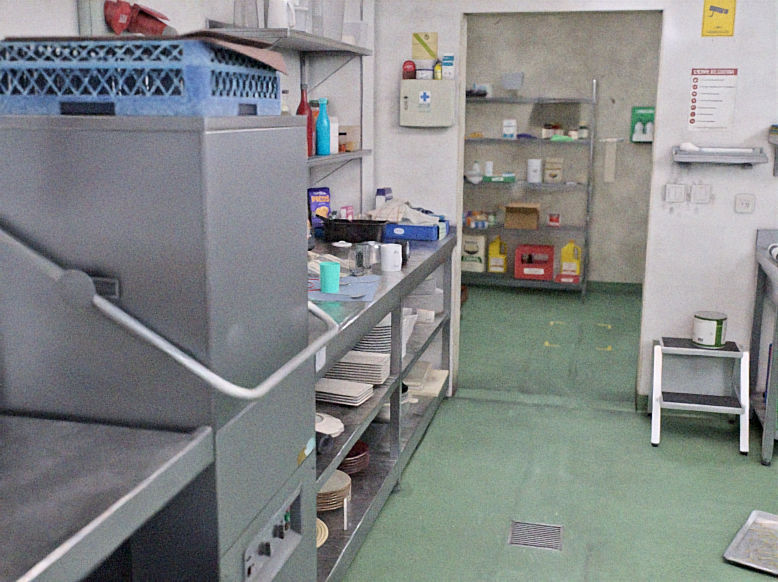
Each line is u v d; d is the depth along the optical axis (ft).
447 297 15.141
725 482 12.187
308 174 14.578
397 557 10.069
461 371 17.240
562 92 24.025
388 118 15.028
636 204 24.142
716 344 13.687
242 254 5.988
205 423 5.728
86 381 5.881
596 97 23.841
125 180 5.521
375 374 10.890
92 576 5.488
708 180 14.002
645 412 14.947
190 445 5.318
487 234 25.286
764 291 13.954
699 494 11.797
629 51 23.413
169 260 5.558
